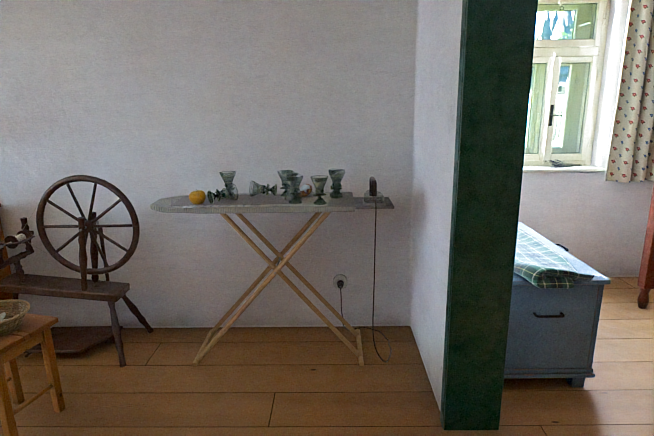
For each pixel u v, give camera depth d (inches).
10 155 100.63
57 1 92.50
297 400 82.68
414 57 94.12
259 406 81.22
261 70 95.26
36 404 82.65
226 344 102.33
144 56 94.93
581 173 129.01
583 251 134.79
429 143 85.26
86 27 93.67
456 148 64.33
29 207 103.56
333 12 92.21
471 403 72.98
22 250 106.21
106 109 97.78
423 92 90.19
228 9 92.38
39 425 77.16
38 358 97.83
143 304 109.16
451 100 69.07
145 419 78.31
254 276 106.88
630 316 111.71
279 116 97.57
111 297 94.47
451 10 68.29
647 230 111.96
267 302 108.49
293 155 99.61
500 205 64.77
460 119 62.36
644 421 75.44
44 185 102.21
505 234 65.83
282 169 100.43
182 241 105.00
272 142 98.98
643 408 78.60
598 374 88.59
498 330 69.67
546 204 131.42
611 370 89.79
